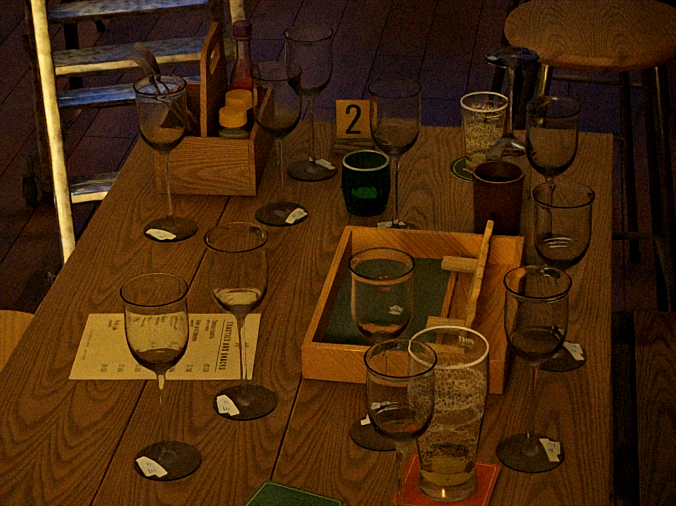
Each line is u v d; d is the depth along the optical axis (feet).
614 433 7.773
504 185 7.160
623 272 12.103
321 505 5.677
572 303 6.834
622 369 8.224
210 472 5.863
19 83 15.373
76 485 5.812
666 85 14.366
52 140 11.100
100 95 12.660
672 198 9.531
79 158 13.946
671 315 8.664
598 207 7.576
